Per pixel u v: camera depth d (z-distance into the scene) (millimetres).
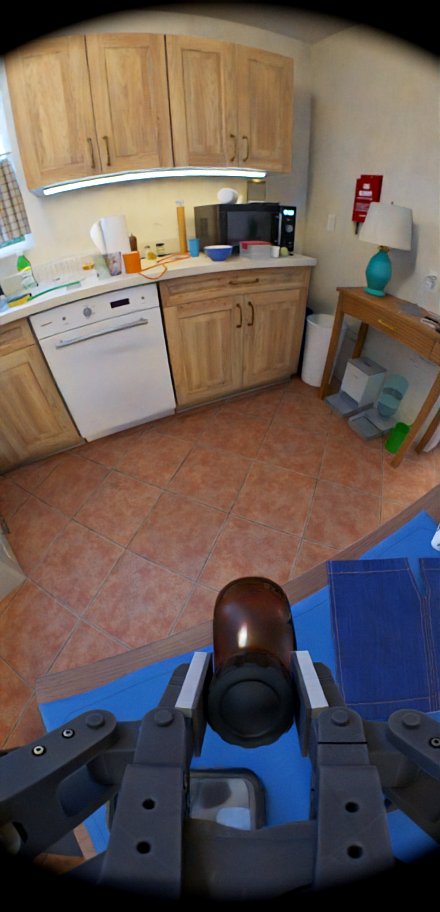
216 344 1525
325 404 1846
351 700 241
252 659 82
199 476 1453
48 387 1257
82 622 945
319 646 294
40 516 1291
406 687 239
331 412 1785
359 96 778
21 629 897
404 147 802
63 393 1299
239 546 1178
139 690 263
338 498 1323
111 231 1064
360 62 618
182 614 982
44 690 251
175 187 1256
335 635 298
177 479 1444
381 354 1604
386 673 256
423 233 998
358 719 51
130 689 263
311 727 58
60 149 723
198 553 1161
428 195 861
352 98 815
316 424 1705
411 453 1508
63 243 1234
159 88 662
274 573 1086
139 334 1278
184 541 1202
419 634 281
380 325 1201
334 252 1588
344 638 292
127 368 1374
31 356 1116
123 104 674
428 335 981
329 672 81
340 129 1011
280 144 1017
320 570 365
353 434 1635
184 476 1456
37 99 520
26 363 1131
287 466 1479
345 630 300
